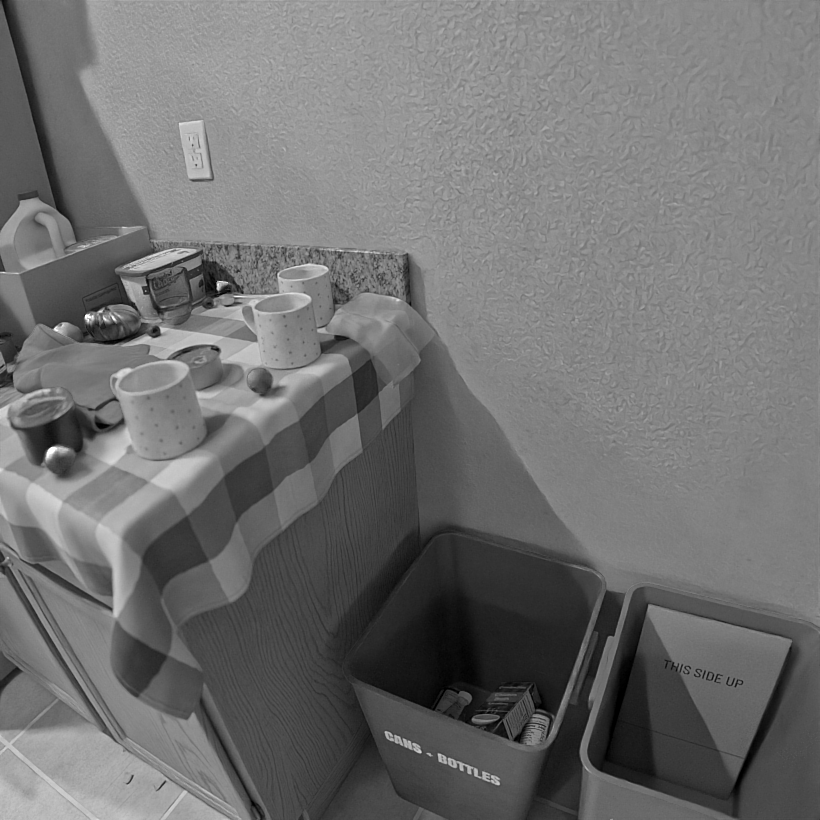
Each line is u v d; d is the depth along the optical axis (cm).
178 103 107.4
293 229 108.9
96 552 60.3
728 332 81.4
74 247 111.7
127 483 63.1
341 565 101.2
